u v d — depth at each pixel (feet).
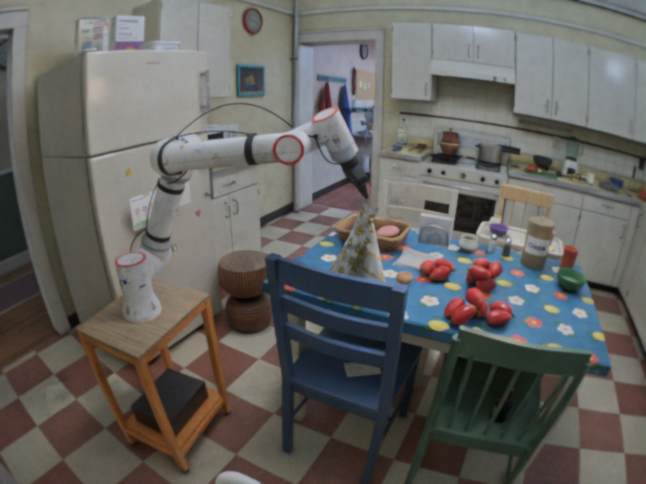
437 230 5.157
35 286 8.386
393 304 2.932
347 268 3.873
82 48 4.757
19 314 7.041
